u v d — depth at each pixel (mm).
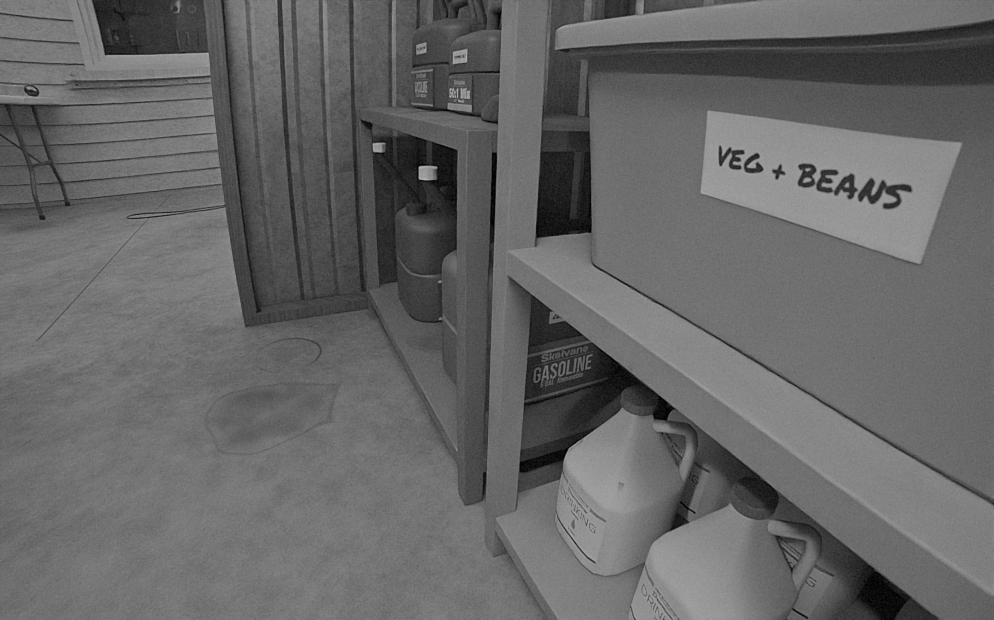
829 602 503
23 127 2815
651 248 414
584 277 478
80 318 1457
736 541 431
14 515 746
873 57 213
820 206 260
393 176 1224
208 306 1586
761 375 318
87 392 1087
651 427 589
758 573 424
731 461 642
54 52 2740
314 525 796
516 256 532
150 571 672
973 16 164
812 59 242
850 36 205
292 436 1010
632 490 569
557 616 564
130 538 723
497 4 873
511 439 664
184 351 1304
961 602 176
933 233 206
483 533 805
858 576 488
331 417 1081
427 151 1567
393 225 1608
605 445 602
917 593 189
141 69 2967
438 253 1234
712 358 339
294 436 1011
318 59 1313
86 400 1057
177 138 3252
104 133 3022
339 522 807
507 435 658
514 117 491
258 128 1320
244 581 677
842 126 236
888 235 226
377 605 664
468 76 898
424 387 1035
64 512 757
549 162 1421
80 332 1368
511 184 519
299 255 1524
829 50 221
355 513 830
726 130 311
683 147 353
